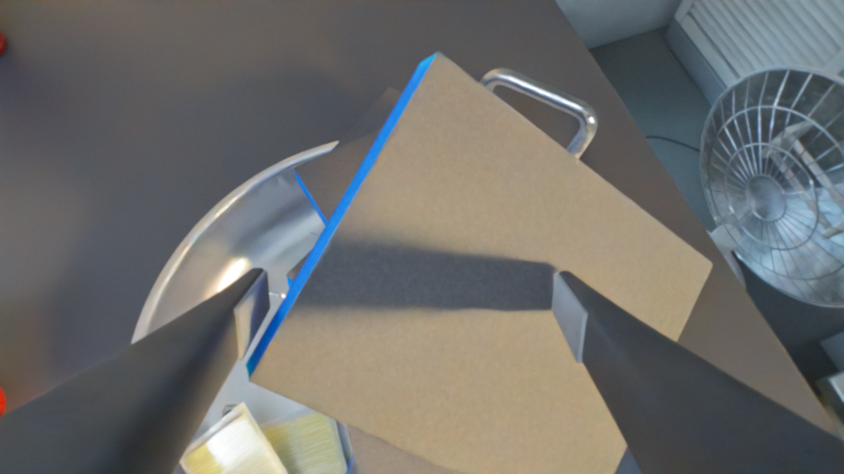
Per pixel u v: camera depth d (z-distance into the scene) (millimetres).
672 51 1403
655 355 109
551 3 522
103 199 440
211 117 472
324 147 382
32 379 382
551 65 491
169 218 432
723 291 402
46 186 446
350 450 358
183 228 429
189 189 443
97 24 518
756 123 867
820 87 729
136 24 517
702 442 84
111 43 508
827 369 1075
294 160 378
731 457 80
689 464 83
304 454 338
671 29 1379
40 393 378
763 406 93
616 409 112
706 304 398
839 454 81
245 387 375
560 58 494
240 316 132
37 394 378
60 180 448
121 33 513
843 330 1106
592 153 452
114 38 510
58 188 445
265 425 365
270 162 453
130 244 423
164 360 105
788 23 1076
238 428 330
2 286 411
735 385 99
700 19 1283
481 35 506
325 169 334
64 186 445
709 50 1280
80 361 387
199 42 507
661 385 99
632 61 1397
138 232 428
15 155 458
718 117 885
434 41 504
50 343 392
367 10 521
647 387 100
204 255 372
